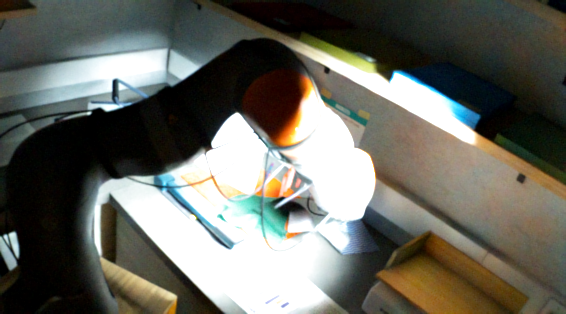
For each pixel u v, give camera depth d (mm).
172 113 732
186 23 1902
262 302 1119
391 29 1274
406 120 1315
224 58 792
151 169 753
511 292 1108
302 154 808
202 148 767
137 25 1831
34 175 683
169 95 744
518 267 1152
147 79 2016
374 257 1359
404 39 1254
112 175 805
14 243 1532
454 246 1258
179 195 1351
